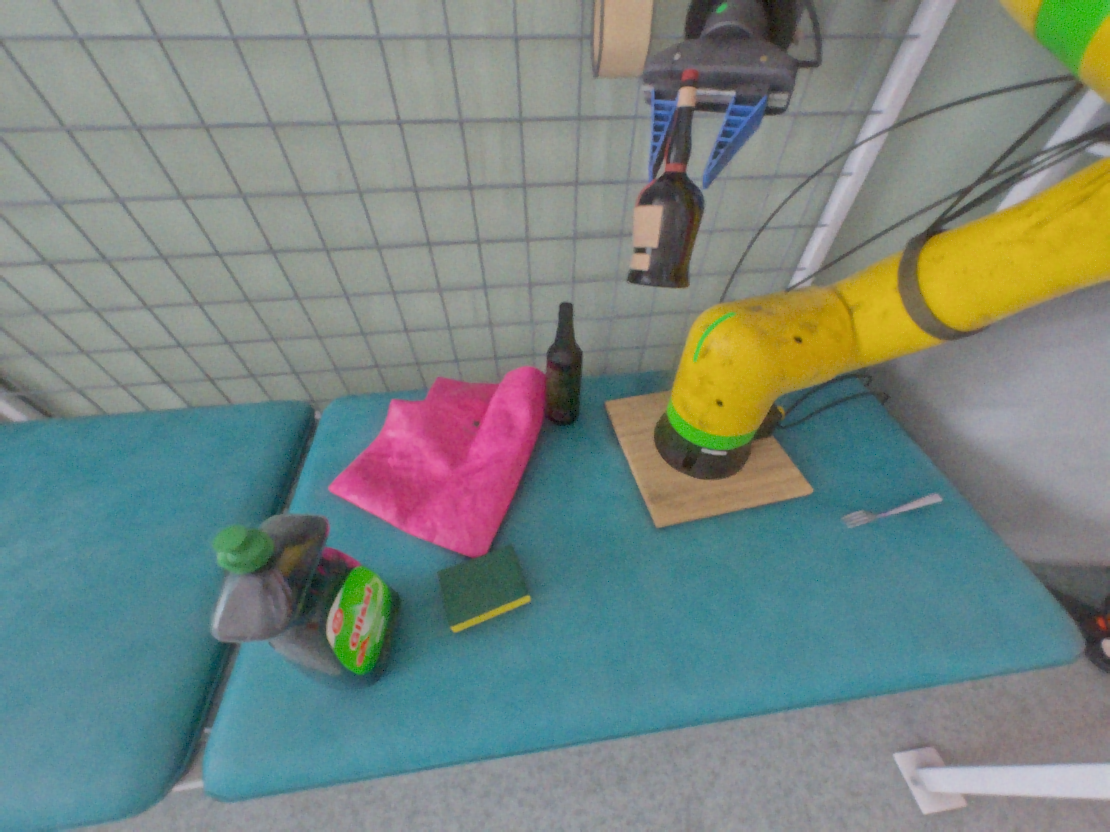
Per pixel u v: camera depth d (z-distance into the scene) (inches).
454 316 38.87
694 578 21.34
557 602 20.43
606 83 27.15
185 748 17.45
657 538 22.80
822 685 18.68
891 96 28.54
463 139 27.40
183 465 25.59
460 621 18.67
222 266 32.73
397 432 26.48
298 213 30.59
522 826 29.34
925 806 30.12
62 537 22.43
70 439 27.00
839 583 21.22
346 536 22.73
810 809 30.09
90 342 36.12
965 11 26.74
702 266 38.28
